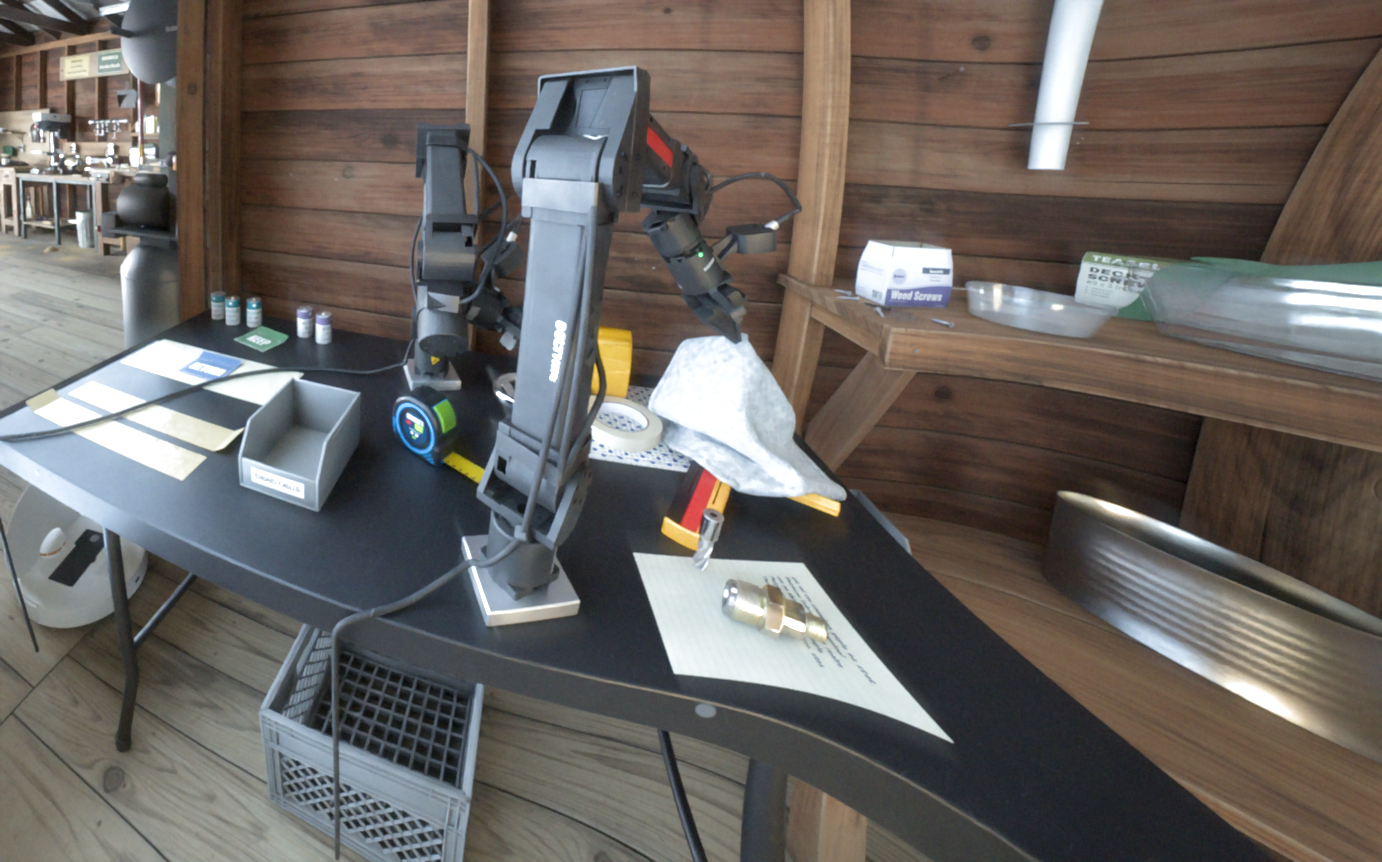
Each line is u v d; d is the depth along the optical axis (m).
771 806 0.315
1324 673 0.417
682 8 0.794
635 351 0.873
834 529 0.378
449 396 0.702
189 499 0.462
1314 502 0.519
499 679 0.302
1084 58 0.534
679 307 0.838
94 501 0.454
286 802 0.563
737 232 0.499
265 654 0.855
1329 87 0.511
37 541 0.952
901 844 0.551
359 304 1.082
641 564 0.376
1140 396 0.387
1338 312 0.435
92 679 0.743
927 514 0.674
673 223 0.505
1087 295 0.541
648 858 0.522
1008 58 0.590
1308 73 0.513
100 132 5.102
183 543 0.408
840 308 0.577
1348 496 0.508
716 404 0.501
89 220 4.625
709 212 0.807
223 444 0.556
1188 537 0.472
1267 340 0.451
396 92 1.007
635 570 0.370
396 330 1.054
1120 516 0.493
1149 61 0.541
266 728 0.551
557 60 0.883
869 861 0.535
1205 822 0.222
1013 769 0.220
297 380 0.603
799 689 0.246
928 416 0.671
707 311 0.506
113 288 3.368
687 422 0.533
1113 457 0.587
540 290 0.351
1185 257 0.547
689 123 0.807
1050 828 0.206
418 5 0.974
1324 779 0.398
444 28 0.959
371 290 1.068
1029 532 0.624
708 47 0.784
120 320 2.746
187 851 0.514
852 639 0.273
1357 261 0.500
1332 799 0.389
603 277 0.347
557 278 0.339
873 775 0.215
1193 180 0.540
